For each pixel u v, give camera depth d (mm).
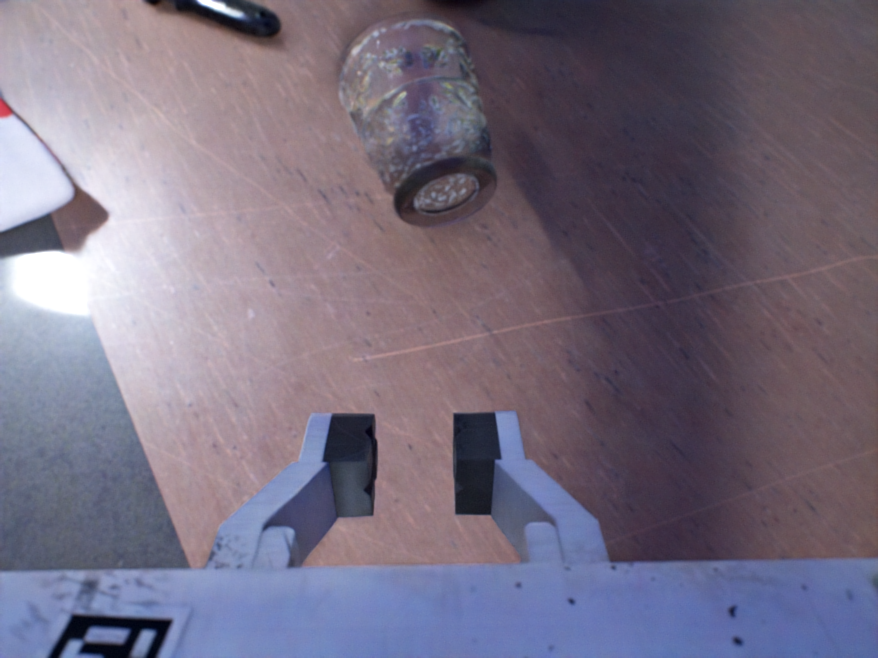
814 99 437
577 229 379
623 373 333
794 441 317
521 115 424
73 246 365
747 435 318
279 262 363
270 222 376
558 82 440
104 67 438
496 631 84
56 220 374
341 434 130
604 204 388
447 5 479
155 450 308
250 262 362
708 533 295
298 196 386
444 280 359
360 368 332
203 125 413
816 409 326
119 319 343
